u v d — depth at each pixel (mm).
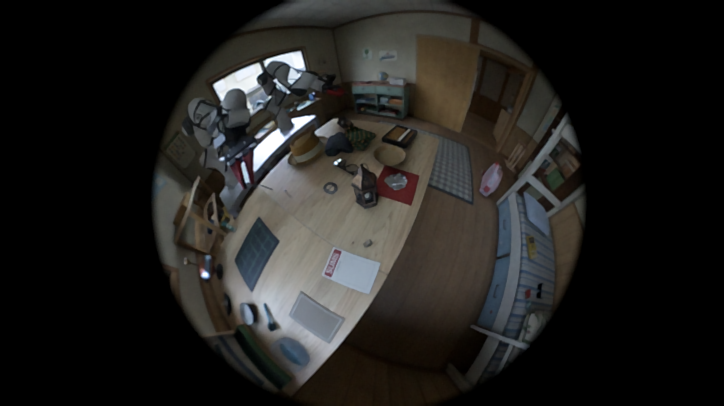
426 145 637
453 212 1202
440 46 798
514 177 1360
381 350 561
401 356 499
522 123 895
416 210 441
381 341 621
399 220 428
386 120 2358
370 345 601
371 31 933
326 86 490
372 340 632
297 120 1052
